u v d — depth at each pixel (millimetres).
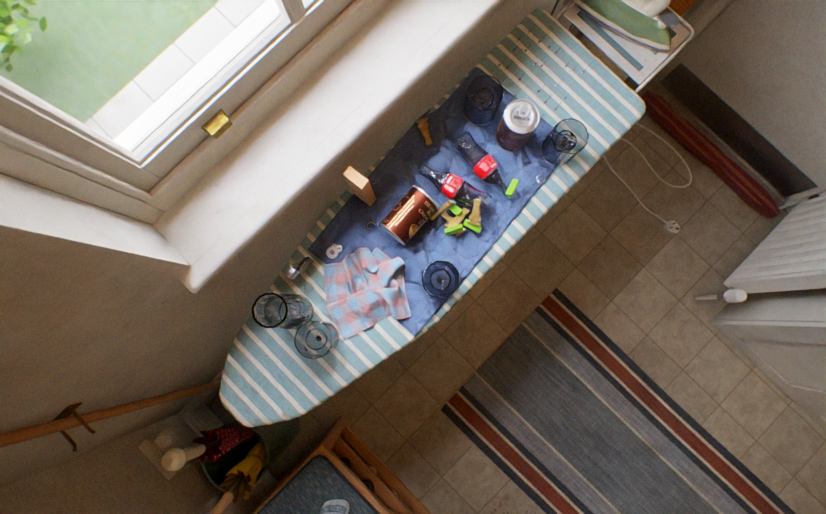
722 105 1904
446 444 1950
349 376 1093
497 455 1944
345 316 1102
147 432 1563
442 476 1938
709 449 1948
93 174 700
